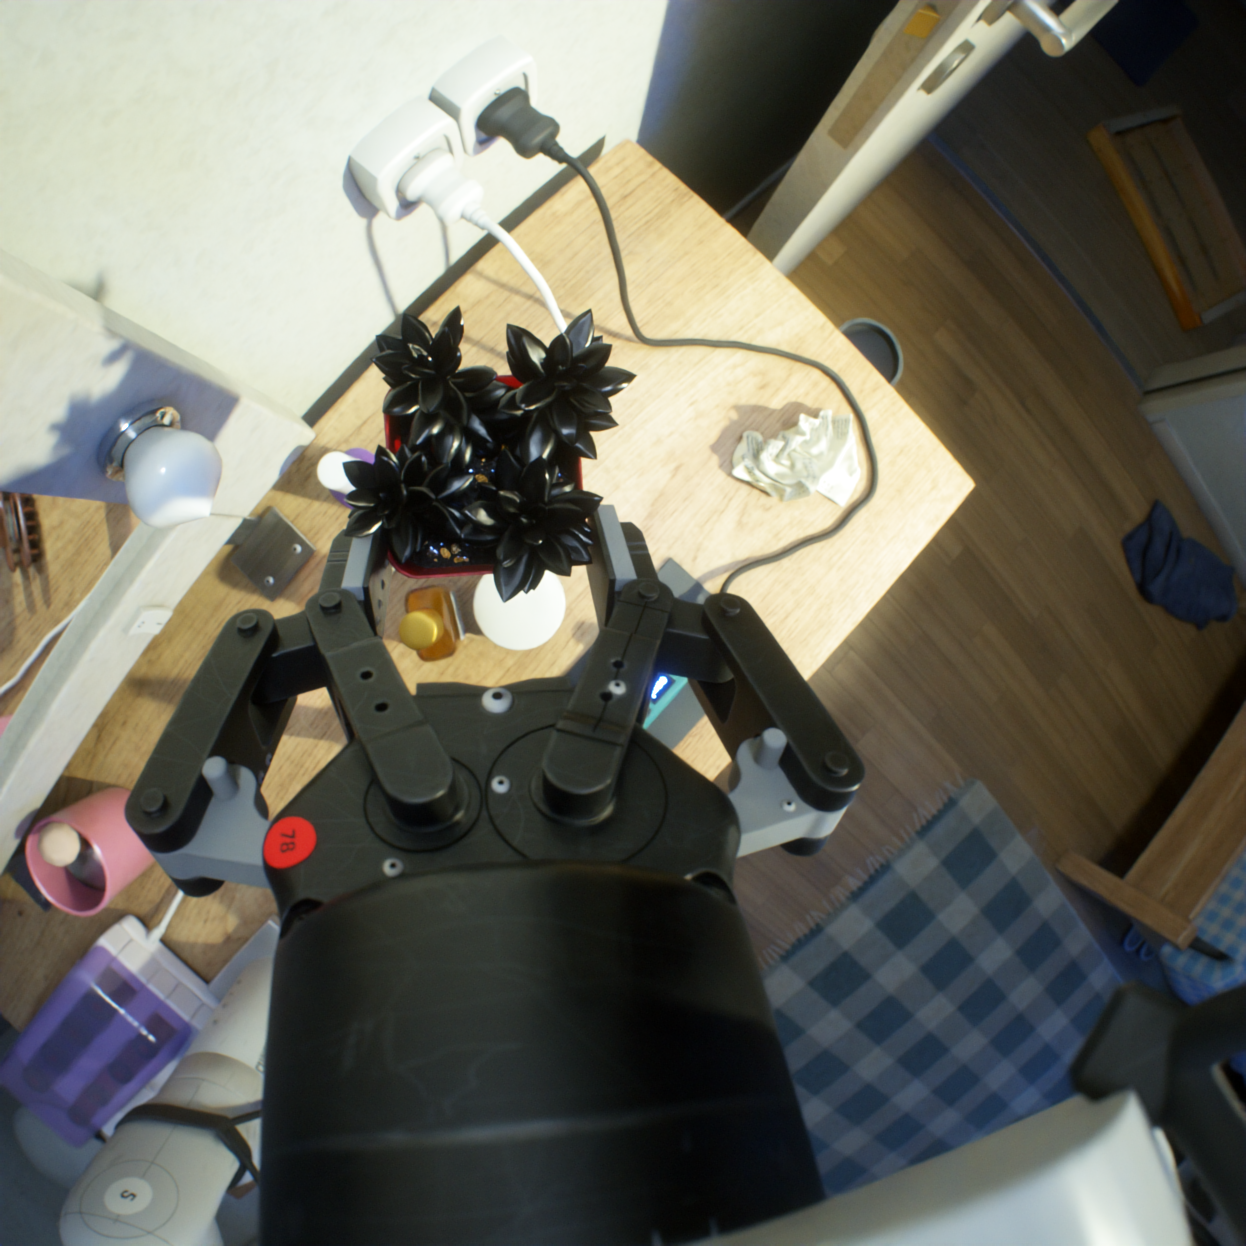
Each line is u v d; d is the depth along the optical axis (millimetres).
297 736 533
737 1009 73
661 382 541
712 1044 66
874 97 382
